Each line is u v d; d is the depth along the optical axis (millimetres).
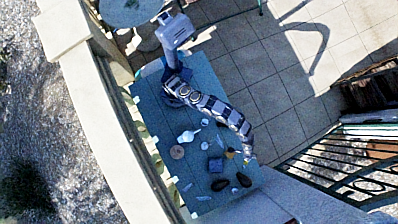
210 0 1772
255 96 1762
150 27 1519
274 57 1756
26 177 1894
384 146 1576
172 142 1251
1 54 1819
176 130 1250
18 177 1844
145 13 1178
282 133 1756
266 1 1756
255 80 1762
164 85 949
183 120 1249
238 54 1766
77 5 793
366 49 1730
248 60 1764
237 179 1240
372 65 1595
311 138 1747
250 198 1293
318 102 1743
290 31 1751
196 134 1247
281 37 1753
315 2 1741
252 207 1160
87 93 821
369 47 1727
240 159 1240
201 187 1246
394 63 1367
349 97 1599
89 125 821
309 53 1745
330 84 1739
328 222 670
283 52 1754
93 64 821
